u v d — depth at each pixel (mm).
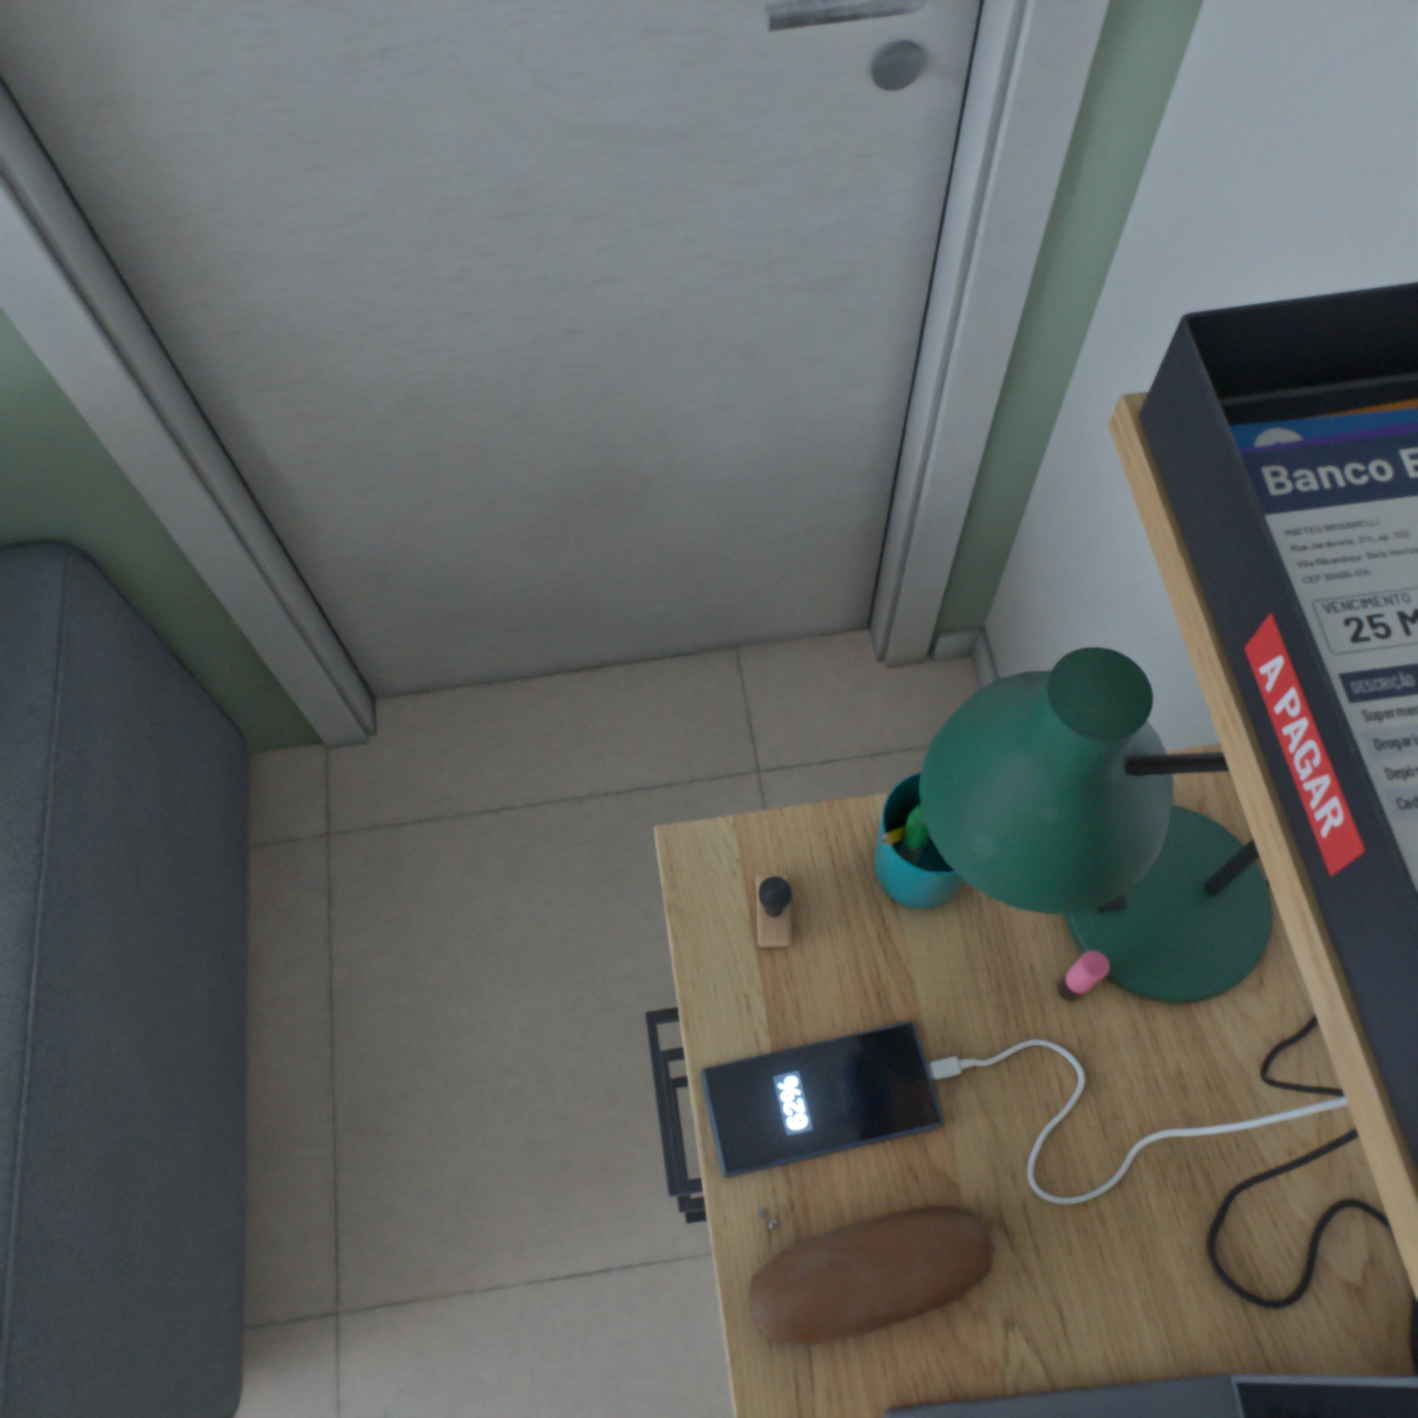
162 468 1230
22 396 1133
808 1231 844
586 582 1654
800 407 1394
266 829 1783
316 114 985
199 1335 1289
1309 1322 812
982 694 667
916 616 1728
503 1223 1552
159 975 1332
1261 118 890
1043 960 917
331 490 1405
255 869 1758
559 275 1170
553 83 991
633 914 1714
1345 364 533
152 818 1356
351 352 1220
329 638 1651
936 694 1841
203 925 1459
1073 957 917
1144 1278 826
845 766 1797
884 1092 872
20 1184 1028
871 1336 816
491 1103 1613
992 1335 814
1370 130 771
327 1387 1481
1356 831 416
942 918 933
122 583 1412
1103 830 615
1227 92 931
